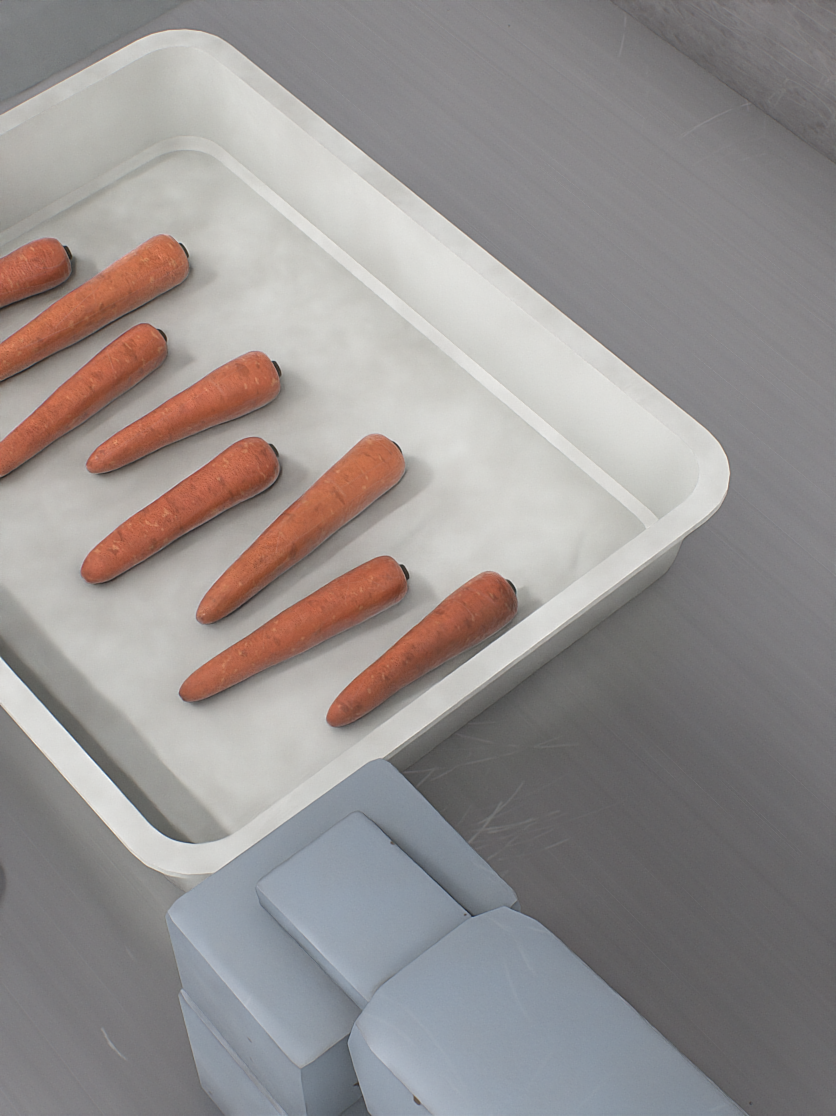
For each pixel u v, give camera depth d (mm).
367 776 607
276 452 813
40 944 709
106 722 756
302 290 879
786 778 742
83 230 901
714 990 696
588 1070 515
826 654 773
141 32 983
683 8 948
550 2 991
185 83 913
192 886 705
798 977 698
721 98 950
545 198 914
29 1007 696
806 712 758
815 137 924
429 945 556
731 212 907
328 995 568
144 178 920
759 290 880
